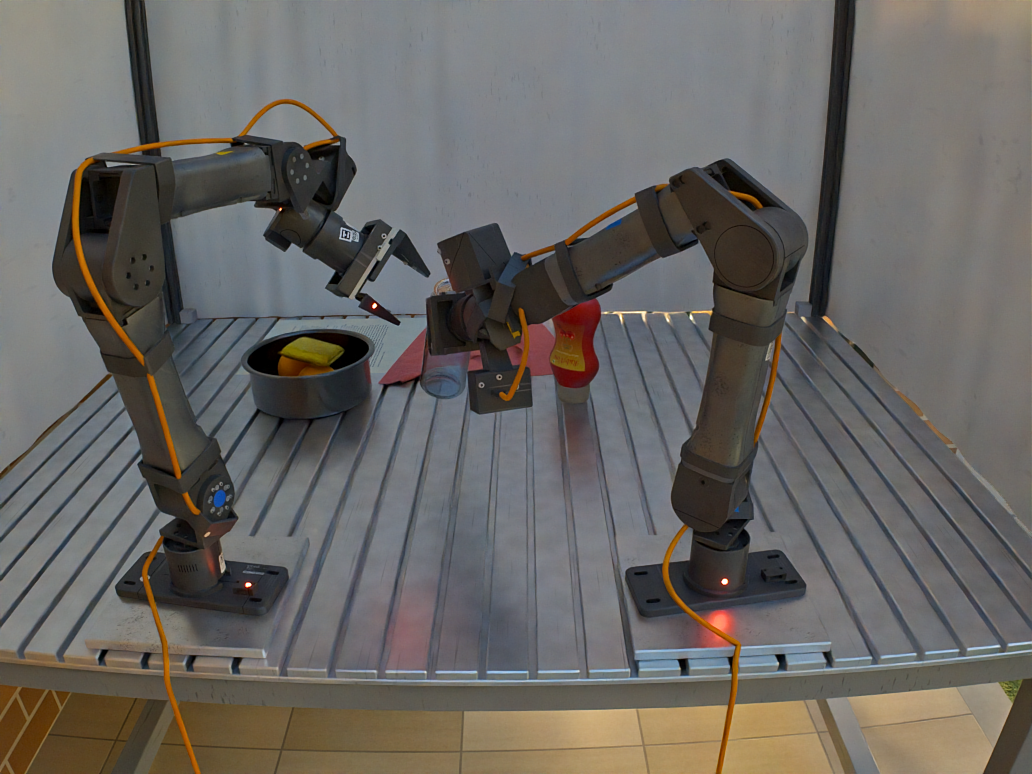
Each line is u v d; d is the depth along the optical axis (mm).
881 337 1426
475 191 1633
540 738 1722
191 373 1450
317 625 823
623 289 1715
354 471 1144
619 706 795
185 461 775
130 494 1058
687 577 848
